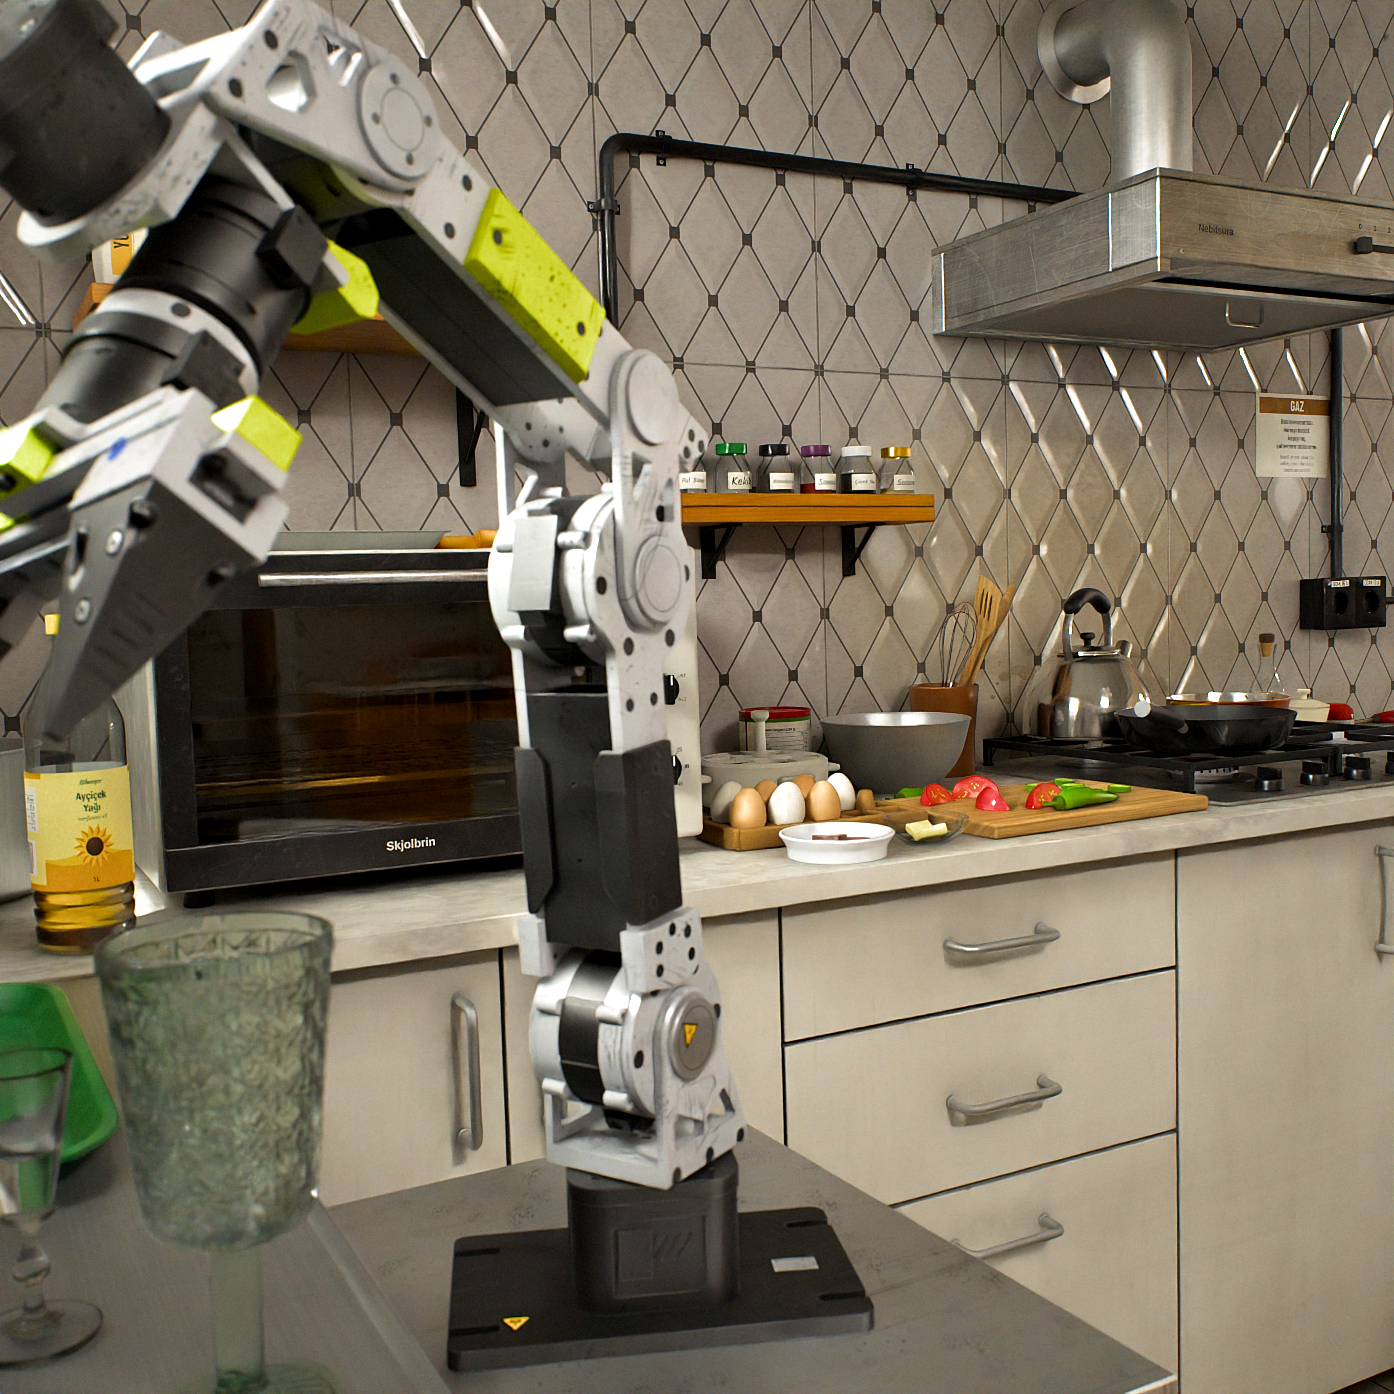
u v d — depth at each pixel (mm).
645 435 681
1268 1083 1830
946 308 2218
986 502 2318
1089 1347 699
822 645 2188
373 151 536
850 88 2162
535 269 620
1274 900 1819
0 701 1673
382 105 538
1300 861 1837
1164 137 2172
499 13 1907
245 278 503
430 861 1440
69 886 1194
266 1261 632
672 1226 725
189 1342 565
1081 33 2265
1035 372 2351
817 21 2130
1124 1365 682
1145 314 2162
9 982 1037
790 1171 922
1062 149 2354
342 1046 1279
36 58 437
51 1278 622
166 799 1322
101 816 1203
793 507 2038
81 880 1196
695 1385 676
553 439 730
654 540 688
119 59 467
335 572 1342
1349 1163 1910
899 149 2208
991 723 2345
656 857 702
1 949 1236
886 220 2204
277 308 516
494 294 604
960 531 2297
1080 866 1667
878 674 2238
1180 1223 1771
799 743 2004
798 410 2148
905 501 2124
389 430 1867
